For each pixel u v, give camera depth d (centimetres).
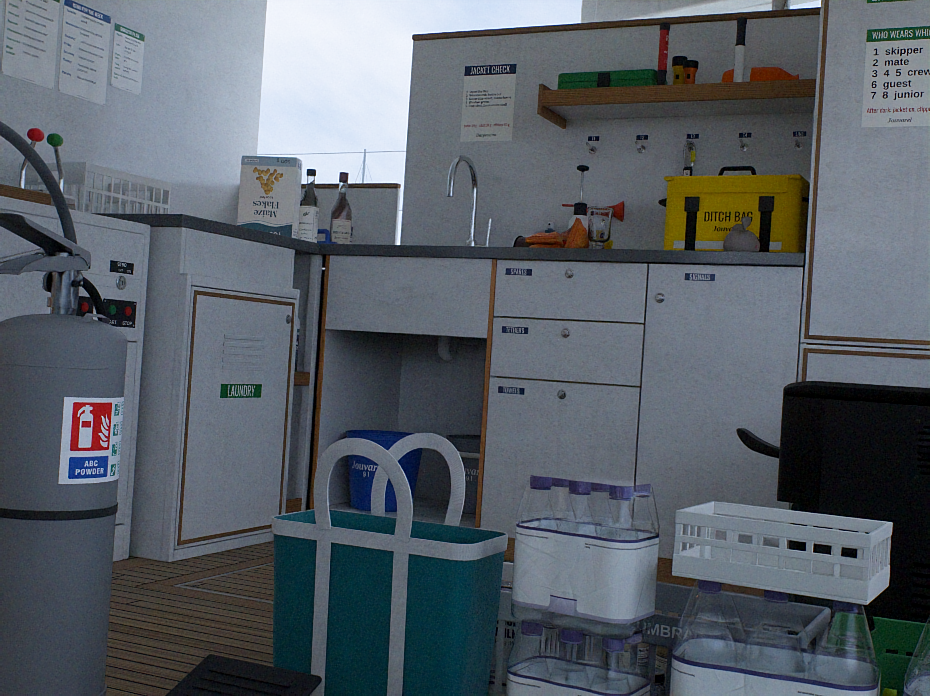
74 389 169.5
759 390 316.3
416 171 422.8
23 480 167.6
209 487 325.5
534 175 403.3
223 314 327.1
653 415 328.5
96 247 295.5
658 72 364.7
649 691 170.3
